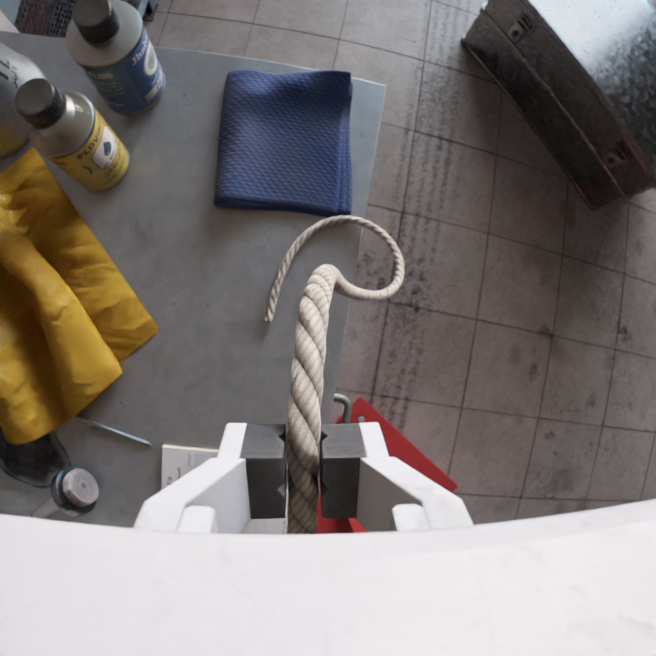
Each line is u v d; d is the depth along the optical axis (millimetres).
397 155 1319
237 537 59
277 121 430
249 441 98
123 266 421
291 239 441
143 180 421
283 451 95
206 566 53
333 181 438
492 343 1367
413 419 1340
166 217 425
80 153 326
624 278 1432
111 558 52
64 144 307
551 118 1272
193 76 424
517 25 1082
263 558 55
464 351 1356
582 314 1409
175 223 426
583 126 1183
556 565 53
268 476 94
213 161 429
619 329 1432
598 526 59
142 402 426
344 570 53
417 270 1332
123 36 319
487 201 1358
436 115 1333
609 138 1130
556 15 1015
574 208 1400
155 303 426
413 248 1330
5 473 407
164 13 1217
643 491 1466
